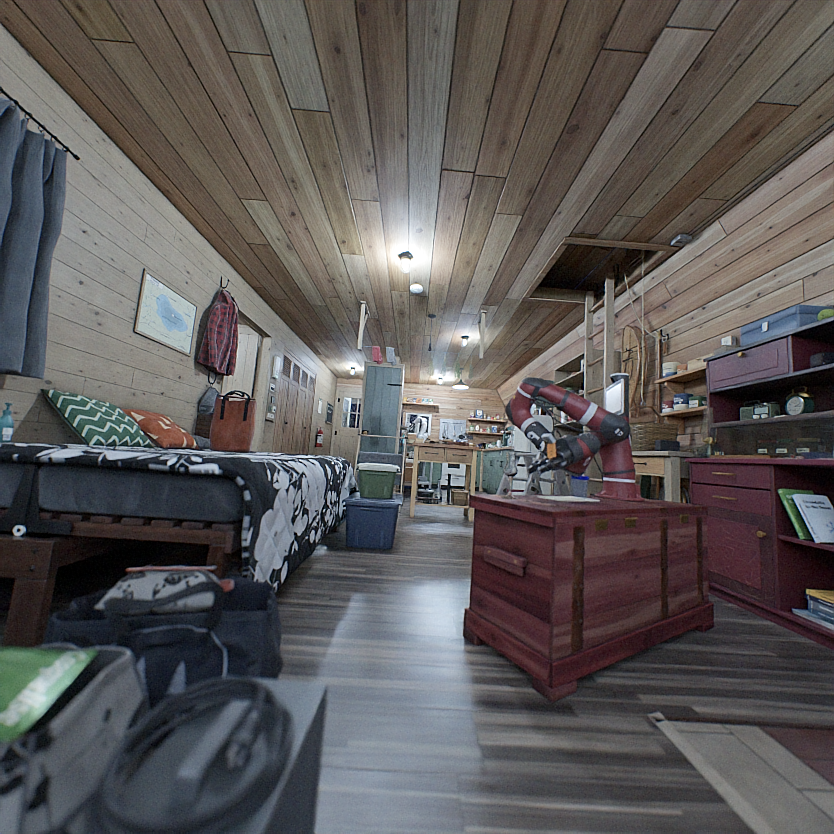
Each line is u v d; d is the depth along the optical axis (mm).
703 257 2541
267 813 346
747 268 2306
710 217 2340
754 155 1871
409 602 1596
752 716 990
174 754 404
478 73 1569
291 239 2922
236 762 399
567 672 1024
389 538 2449
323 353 6321
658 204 2259
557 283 4070
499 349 5401
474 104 1707
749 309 2313
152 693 722
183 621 770
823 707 1052
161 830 305
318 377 6759
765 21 1321
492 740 840
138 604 702
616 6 1309
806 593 1571
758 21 1323
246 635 799
